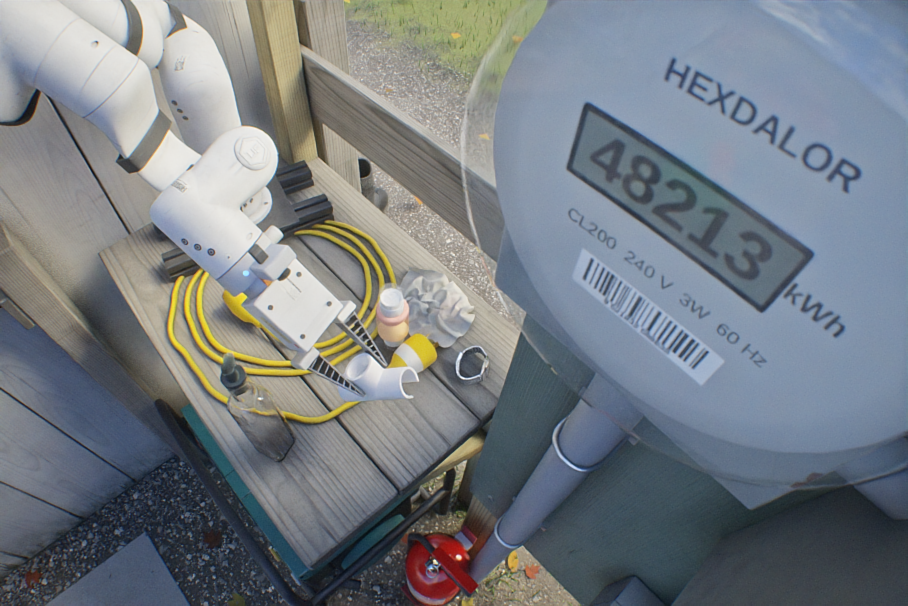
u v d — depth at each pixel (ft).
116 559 4.740
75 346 3.166
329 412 2.550
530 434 2.121
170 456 5.306
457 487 5.370
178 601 4.578
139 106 1.665
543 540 2.776
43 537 4.594
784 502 1.182
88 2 1.785
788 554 0.987
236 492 3.780
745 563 1.150
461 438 2.503
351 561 4.152
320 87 3.025
